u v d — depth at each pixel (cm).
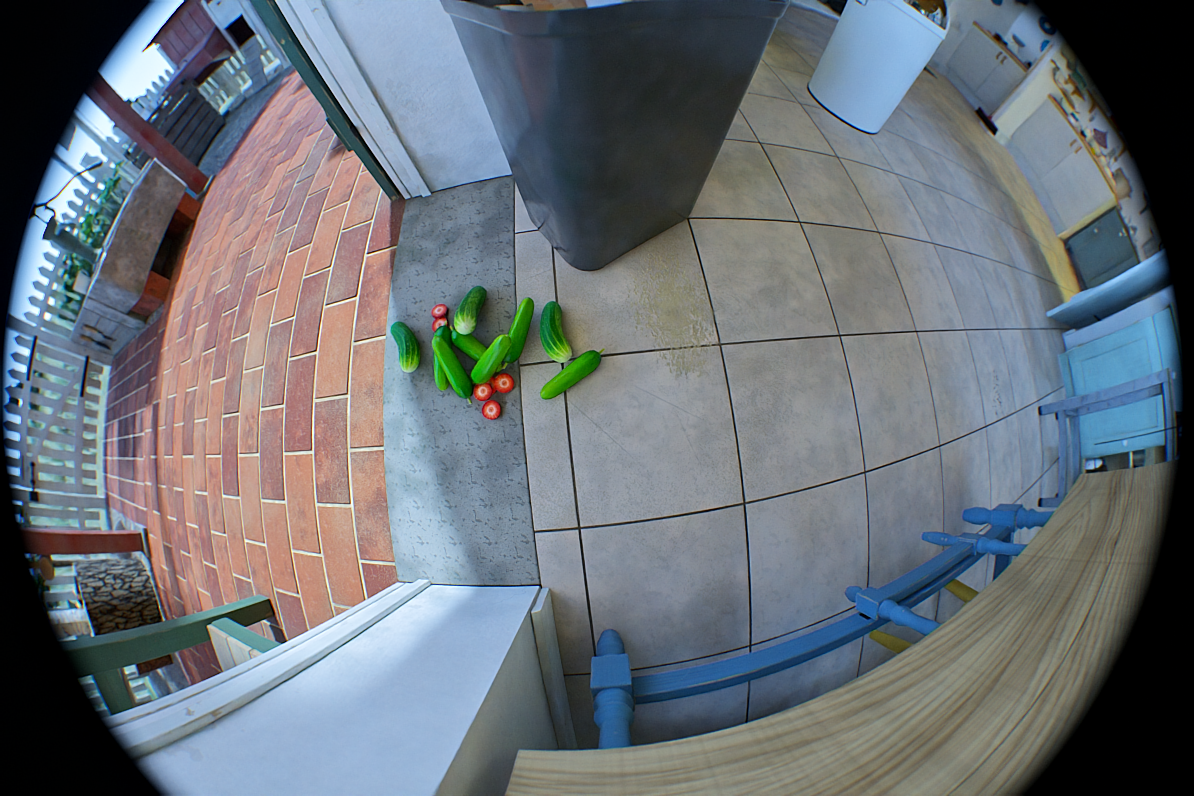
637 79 25.0
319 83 31.5
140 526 50.0
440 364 58.5
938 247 67.0
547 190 42.7
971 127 93.2
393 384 61.2
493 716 22.2
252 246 72.3
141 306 63.7
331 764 9.4
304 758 8.6
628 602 52.9
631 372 60.7
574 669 50.3
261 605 47.8
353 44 27.5
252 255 71.8
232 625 33.9
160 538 52.3
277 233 72.4
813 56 89.7
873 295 63.3
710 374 60.4
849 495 55.1
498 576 54.1
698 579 53.4
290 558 54.1
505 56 22.1
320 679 19.4
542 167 37.7
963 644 13.5
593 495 56.8
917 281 64.3
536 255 65.8
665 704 48.1
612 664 38.7
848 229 67.0
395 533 55.7
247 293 68.5
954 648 13.9
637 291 63.6
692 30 20.5
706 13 18.3
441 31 31.6
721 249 65.5
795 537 54.1
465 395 58.1
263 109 100.5
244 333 65.7
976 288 64.4
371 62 32.7
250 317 66.6
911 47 34.7
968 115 98.7
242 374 63.5
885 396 58.7
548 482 57.3
